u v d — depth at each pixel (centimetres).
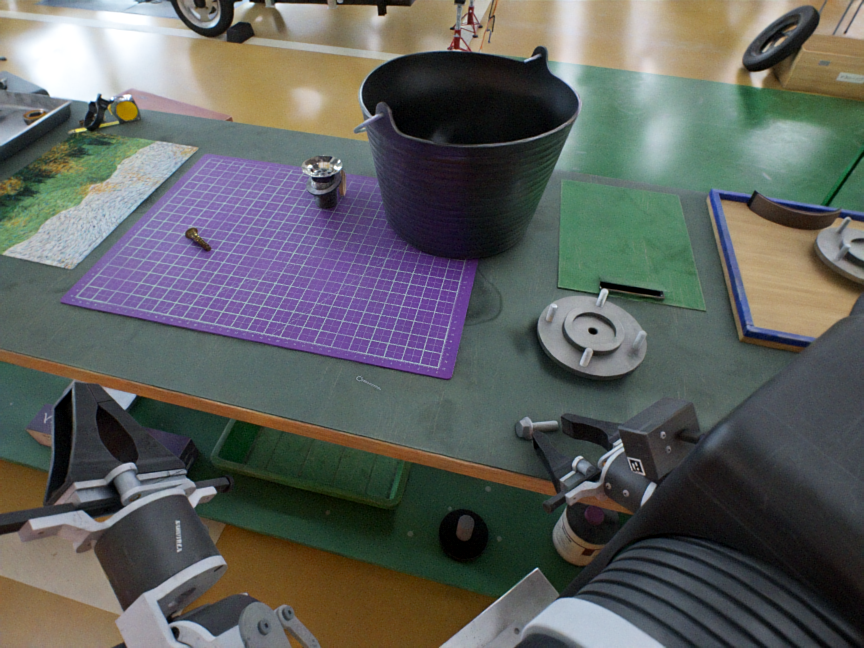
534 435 60.2
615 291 80.6
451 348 72.5
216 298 78.0
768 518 13.5
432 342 73.1
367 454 128.1
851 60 315.6
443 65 89.2
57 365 69.8
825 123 303.2
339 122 287.2
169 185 99.0
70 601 121.1
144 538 28.5
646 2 458.1
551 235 91.1
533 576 83.4
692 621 13.3
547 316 72.4
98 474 30.0
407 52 360.6
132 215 92.2
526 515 118.9
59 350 70.9
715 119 302.0
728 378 70.4
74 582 123.9
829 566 12.6
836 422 14.3
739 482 14.0
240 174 101.6
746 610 13.2
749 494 13.8
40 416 124.8
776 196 247.5
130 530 28.6
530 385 68.8
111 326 74.1
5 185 97.7
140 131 113.2
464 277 82.6
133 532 28.6
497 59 88.1
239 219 91.6
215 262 83.6
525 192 76.1
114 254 84.4
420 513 118.7
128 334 73.2
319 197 92.7
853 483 13.0
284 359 70.8
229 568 127.3
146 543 28.4
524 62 84.5
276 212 93.3
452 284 81.4
